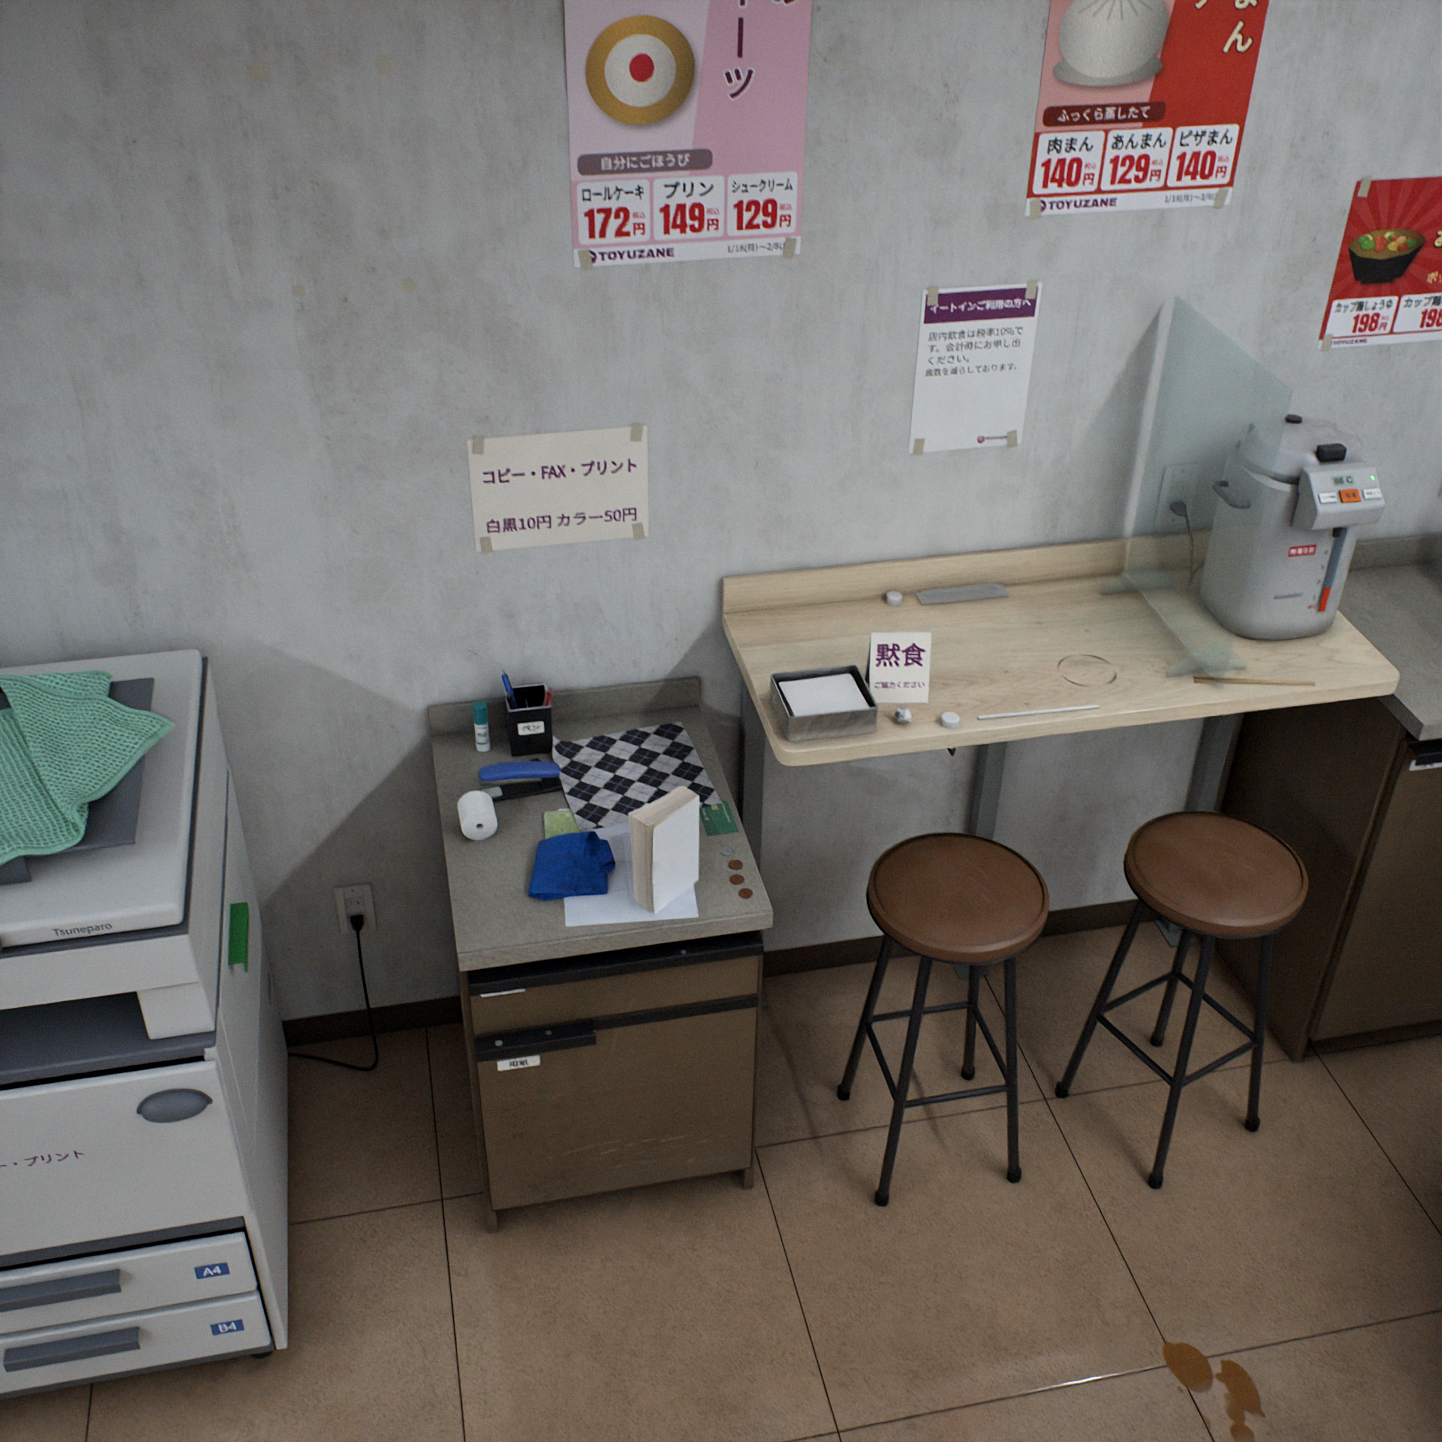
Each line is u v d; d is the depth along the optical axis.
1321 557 2.792
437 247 2.463
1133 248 2.717
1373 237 2.803
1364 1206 3.049
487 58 2.324
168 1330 2.593
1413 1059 3.355
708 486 2.800
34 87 2.218
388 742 2.958
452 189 2.418
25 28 2.175
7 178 2.276
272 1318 2.659
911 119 2.509
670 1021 2.724
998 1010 3.449
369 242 2.436
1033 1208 3.033
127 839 2.185
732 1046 2.793
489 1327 2.809
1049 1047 3.365
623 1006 2.680
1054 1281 2.904
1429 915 3.128
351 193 2.390
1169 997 3.259
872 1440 2.651
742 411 2.732
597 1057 2.736
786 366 2.702
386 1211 3.003
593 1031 2.661
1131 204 2.669
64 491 2.554
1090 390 2.856
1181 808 3.503
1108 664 2.820
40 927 2.116
